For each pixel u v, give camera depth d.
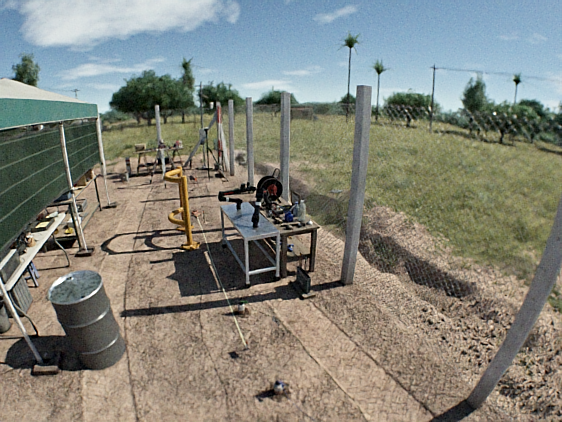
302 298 2.966
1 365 1.667
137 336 2.341
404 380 1.877
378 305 2.799
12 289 2.196
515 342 1.260
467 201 5.830
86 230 4.531
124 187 7.205
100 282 1.926
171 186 7.210
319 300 2.927
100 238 4.251
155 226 4.757
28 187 2.205
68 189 3.320
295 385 1.925
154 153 12.487
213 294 3.022
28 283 2.896
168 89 33.006
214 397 1.807
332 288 3.126
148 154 12.073
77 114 3.705
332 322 2.595
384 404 1.696
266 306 2.844
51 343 2.073
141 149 8.253
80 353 1.812
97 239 4.212
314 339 2.390
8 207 1.798
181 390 1.842
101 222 4.890
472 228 4.470
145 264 3.564
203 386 1.895
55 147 2.942
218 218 5.123
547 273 1.094
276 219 3.361
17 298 2.254
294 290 3.105
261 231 3.052
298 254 3.385
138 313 2.647
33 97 2.499
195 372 2.019
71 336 1.763
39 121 2.380
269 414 1.685
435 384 1.786
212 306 2.827
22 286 2.418
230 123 7.706
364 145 2.625
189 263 3.632
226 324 2.578
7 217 1.774
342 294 3.007
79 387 1.705
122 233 4.455
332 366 2.087
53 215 3.122
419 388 1.781
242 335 2.445
